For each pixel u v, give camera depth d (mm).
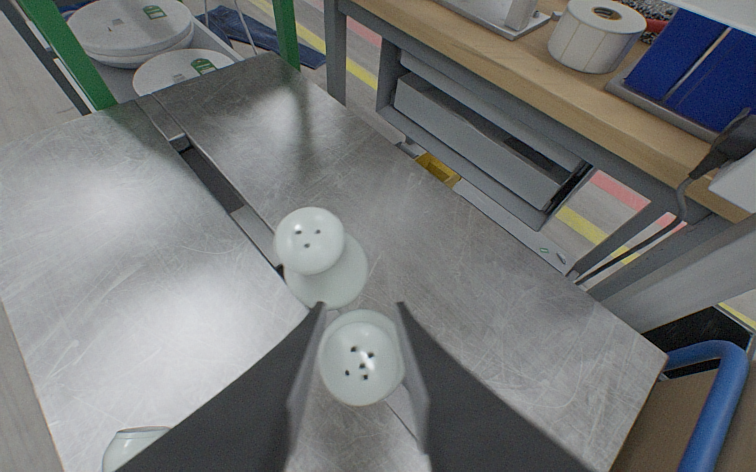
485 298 444
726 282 354
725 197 307
